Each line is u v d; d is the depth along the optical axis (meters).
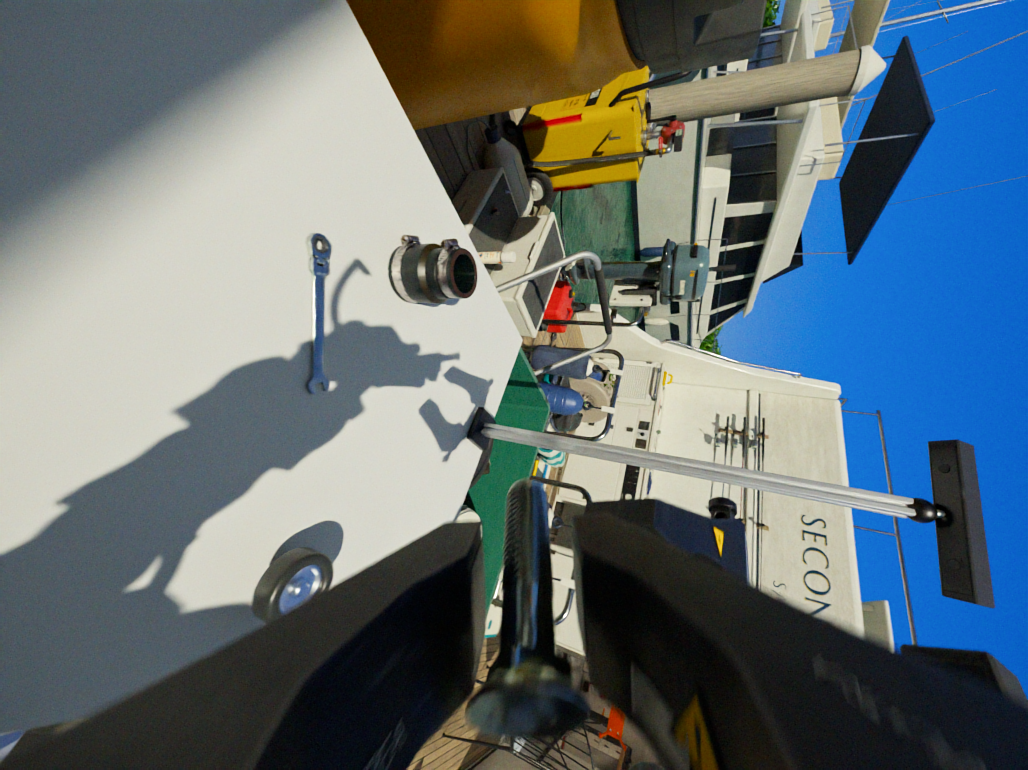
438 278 0.400
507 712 0.060
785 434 3.797
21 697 0.209
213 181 0.263
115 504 0.235
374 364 0.415
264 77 0.285
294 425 0.337
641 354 4.165
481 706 0.059
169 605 0.267
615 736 4.114
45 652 0.215
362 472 0.416
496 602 1.738
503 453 1.441
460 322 0.559
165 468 0.256
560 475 3.730
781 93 3.094
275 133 0.296
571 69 0.657
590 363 2.202
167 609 0.266
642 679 0.056
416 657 0.057
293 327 0.326
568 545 3.259
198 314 0.263
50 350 0.205
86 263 0.213
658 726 0.053
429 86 0.711
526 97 0.760
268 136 0.292
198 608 0.283
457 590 0.066
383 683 0.050
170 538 0.263
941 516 0.405
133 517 0.243
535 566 0.079
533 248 1.768
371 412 0.419
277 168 0.300
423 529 0.531
